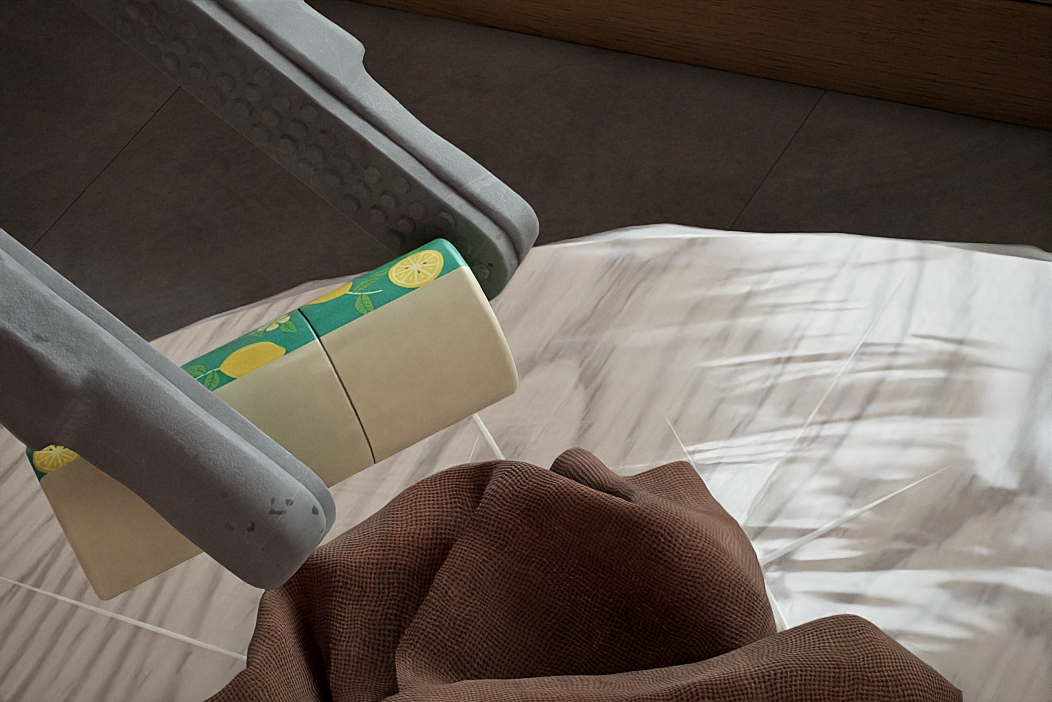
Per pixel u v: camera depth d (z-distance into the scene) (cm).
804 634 67.1
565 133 211.4
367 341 42.3
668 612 69.4
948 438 74.6
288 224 208.9
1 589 76.2
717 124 209.3
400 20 225.1
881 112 207.2
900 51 204.4
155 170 216.2
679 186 204.9
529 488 70.1
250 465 40.3
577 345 79.5
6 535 77.7
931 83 204.9
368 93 44.2
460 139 212.9
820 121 207.6
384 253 204.8
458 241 44.2
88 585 75.8
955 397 75.7
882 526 72.7
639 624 69.8
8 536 77.7
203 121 219.7
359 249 205.5
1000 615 70.0
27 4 235.0
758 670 65.8
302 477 40.7
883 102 208.0
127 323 203.7
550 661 70.1
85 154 219.0
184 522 41.0
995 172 200.4
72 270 209.0
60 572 76.3
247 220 210.0
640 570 69.4
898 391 76.2
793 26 207.7
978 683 68.6
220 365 42.5
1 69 228.9
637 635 69.9
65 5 234.1
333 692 69.4
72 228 212.6
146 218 212.1
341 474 42.9
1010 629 69.6
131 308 204.8
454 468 72.2
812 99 209.6
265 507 40.2
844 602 71.1
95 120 222.0
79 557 41.7
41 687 73.4
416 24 224.4
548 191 206.8
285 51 43.9
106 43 229.2
